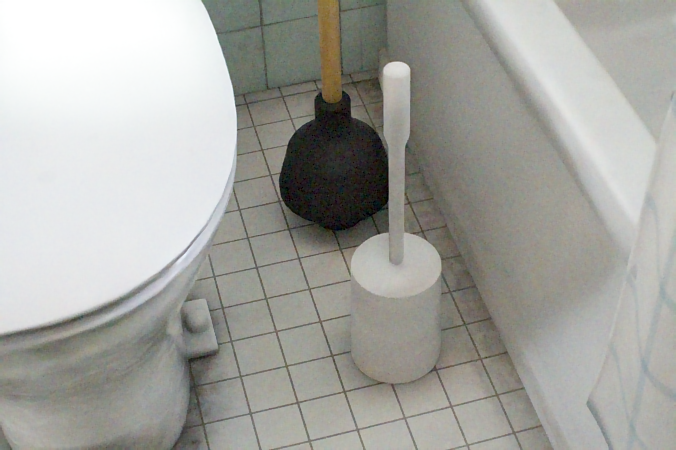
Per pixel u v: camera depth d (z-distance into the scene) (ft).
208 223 2.617
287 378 4.009
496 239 4.001
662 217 2.419
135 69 2.980
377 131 4.973
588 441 3.460
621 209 2.716
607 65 4.849
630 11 4.986
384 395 3.937
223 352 4.107
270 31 5.000
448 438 3.793
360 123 4.355
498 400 3.898
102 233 2.541
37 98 2.904
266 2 4.890
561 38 3.206
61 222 2.565
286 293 4.304
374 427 3.840
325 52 4.014
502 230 3.910
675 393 2.515
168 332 3.243
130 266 2.484
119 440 3.497
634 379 2.701
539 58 3.139
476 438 3.787
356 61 5.239
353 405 3.911
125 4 3.216
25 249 2.510
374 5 5.056
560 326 3.516
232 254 4.465
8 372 2.586
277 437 3.826
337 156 4.235
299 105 5.129
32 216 2.579
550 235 3.442
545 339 3.686
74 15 3.180
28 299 2.415
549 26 3.251
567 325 3.451
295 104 5.135
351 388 3.965
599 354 3.229
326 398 3.938
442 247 4.446
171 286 2.661
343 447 3.786
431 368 3.996
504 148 3.705
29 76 2.976
